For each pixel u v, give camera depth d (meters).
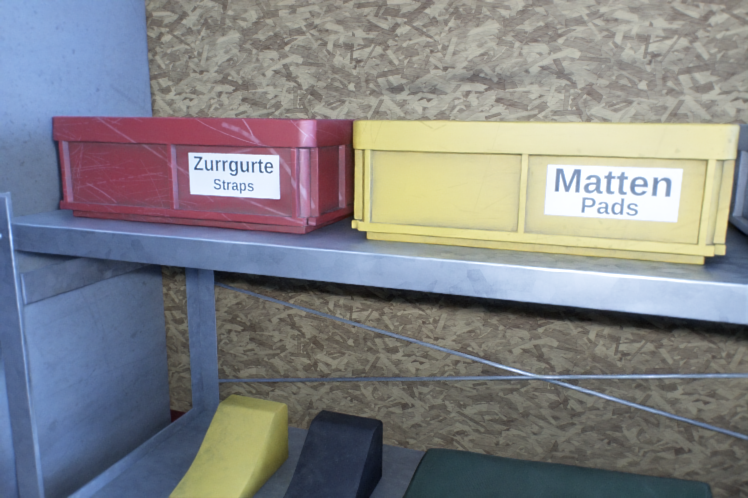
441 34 0.911
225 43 1.027
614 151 0.532
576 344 0.934
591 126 0.534
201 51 1.044
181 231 0.670
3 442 0.859
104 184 0.726
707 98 0.816
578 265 0.534
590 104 0.863
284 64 1.000
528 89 0.886
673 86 0.826
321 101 0.992
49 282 0.806
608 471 0.882
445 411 1.026
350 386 1.076
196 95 1.064
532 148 0.554
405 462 1.004
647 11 0.819
